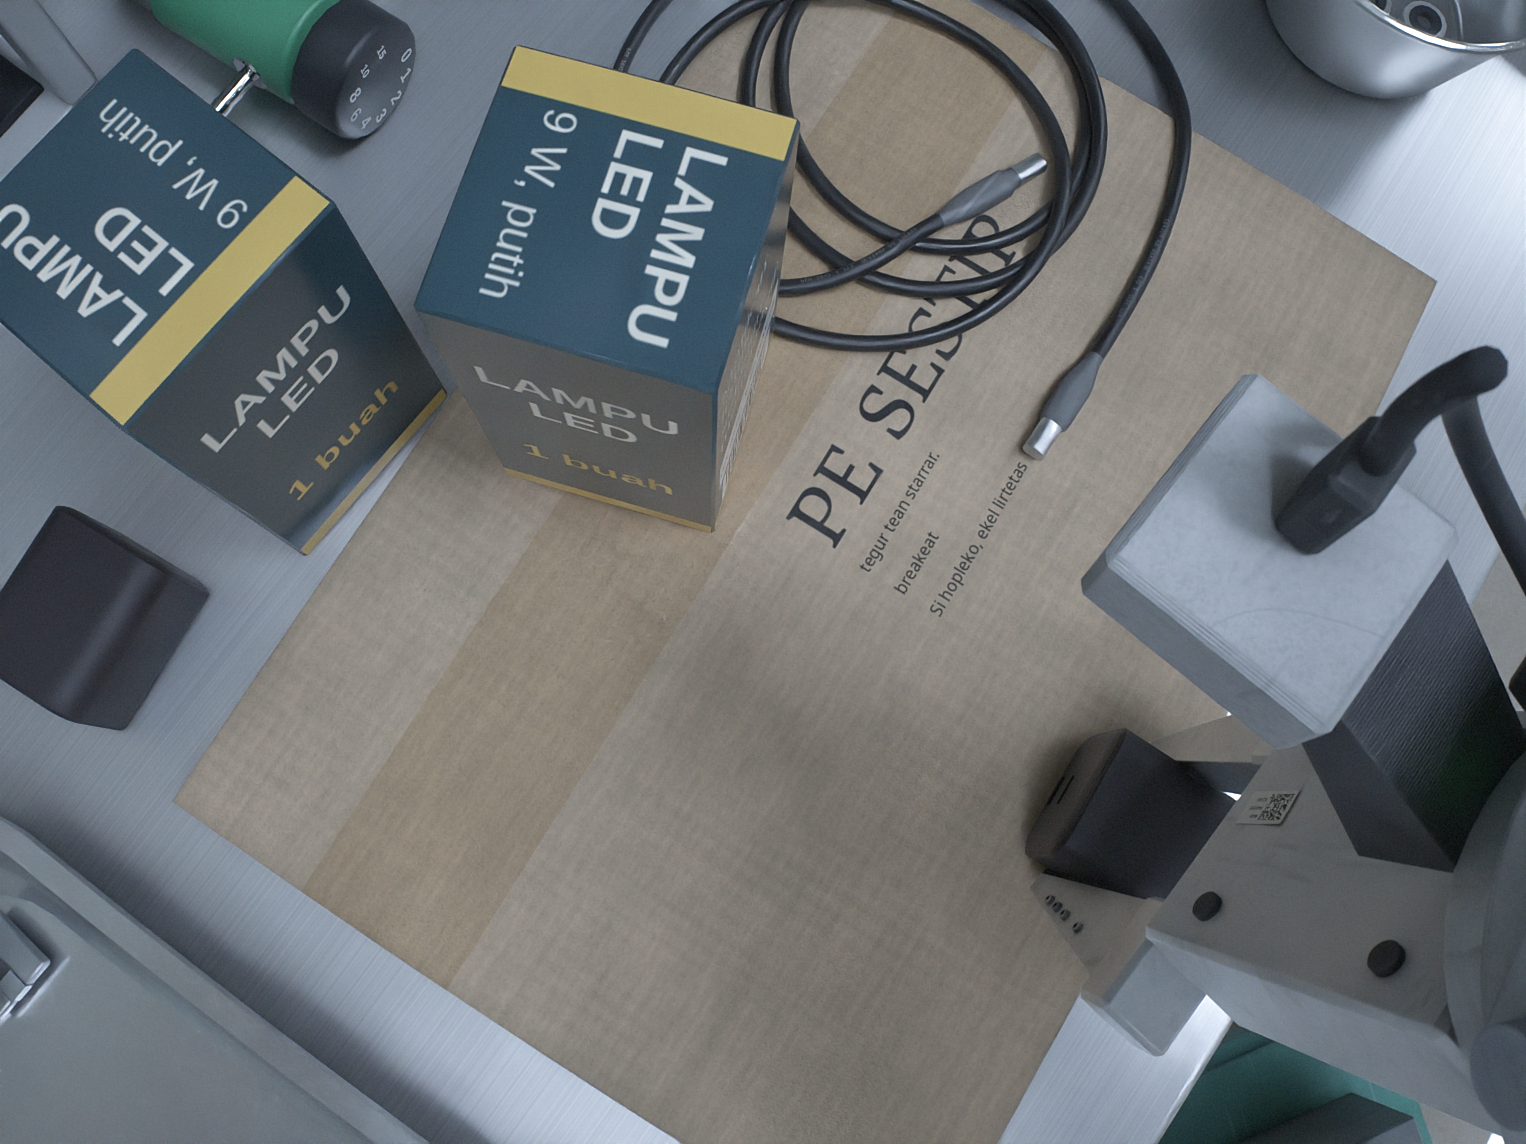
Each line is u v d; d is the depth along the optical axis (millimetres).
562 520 344
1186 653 158
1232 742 287
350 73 337
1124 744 300
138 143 243
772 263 277
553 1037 316
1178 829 296
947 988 323
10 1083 310
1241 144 383
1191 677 163
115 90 245
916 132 374
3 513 342
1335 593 152
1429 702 158
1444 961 163
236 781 326
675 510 331
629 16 382
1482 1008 146
